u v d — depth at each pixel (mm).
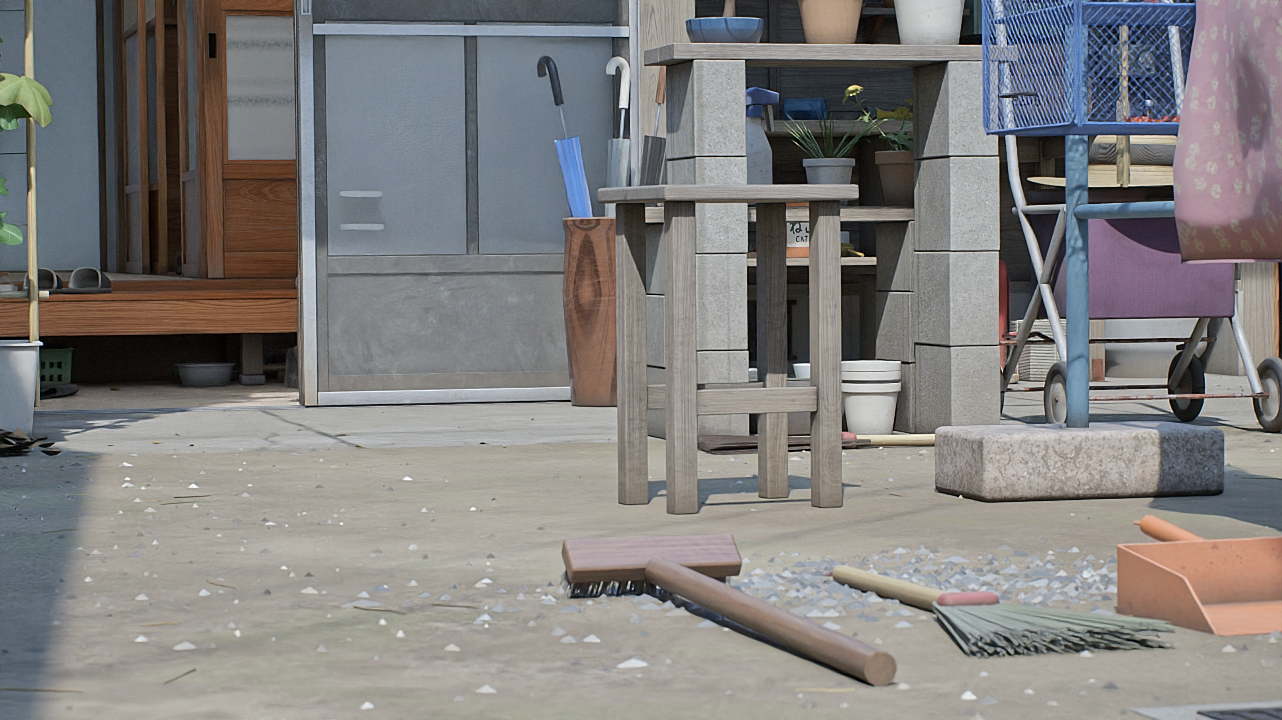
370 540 3935
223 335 8861
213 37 8860
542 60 7134
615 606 3192
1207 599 3126
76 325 8179
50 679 2687
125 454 5640
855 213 5987
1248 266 8462
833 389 4353
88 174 12127
